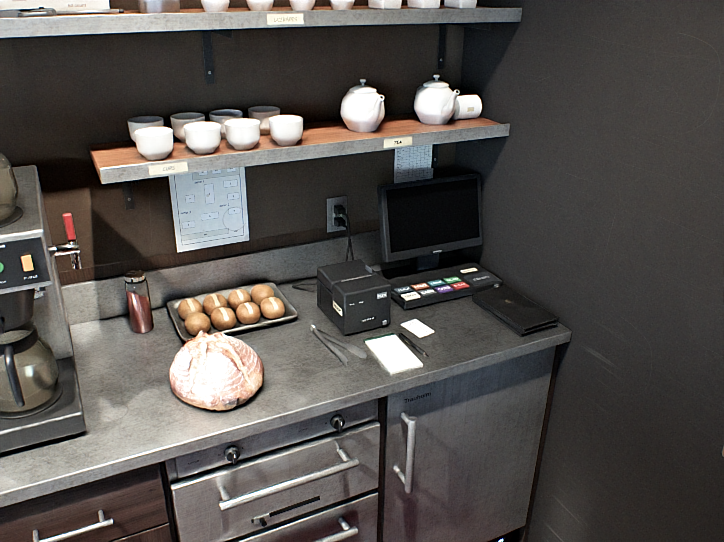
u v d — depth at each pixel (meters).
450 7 1.810
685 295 1.451
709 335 1.413
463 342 1.749
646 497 1.668
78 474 1.281
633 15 1.439
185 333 1.762
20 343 1.292
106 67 1.595
